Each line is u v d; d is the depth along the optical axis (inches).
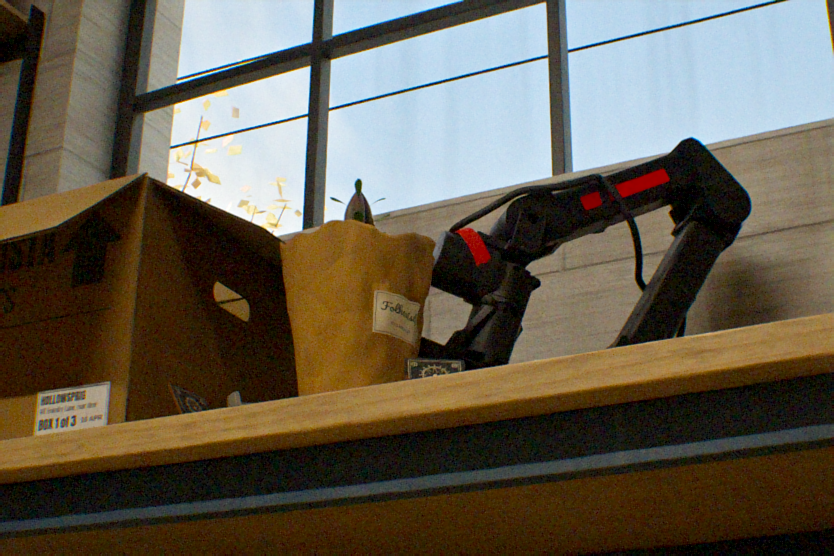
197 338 61.08
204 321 61.83
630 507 54.77
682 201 64.73
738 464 48.54
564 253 72.58
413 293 54.46
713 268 68.31
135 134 99.20
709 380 39.62
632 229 60.66
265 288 67.30
